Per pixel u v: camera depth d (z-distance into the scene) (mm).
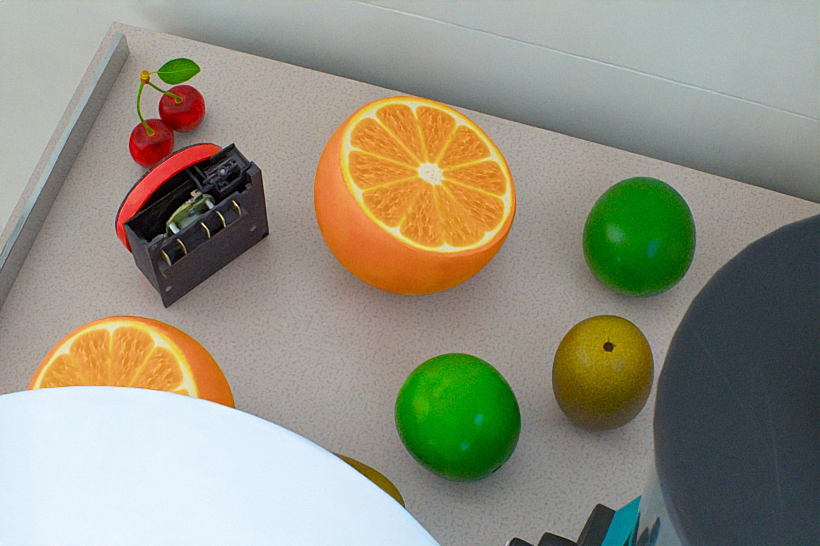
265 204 693
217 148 681
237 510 438
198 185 666
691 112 734
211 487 441
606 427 645
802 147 728
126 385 602
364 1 740
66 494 440
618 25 692
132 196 661
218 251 696
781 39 660
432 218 648
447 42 749
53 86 924
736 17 658
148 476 443
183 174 677
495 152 685
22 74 923
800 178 753
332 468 445
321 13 761
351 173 643
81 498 439
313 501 439
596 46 712
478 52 748
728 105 718
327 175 650
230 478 443
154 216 670
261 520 436
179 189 668
